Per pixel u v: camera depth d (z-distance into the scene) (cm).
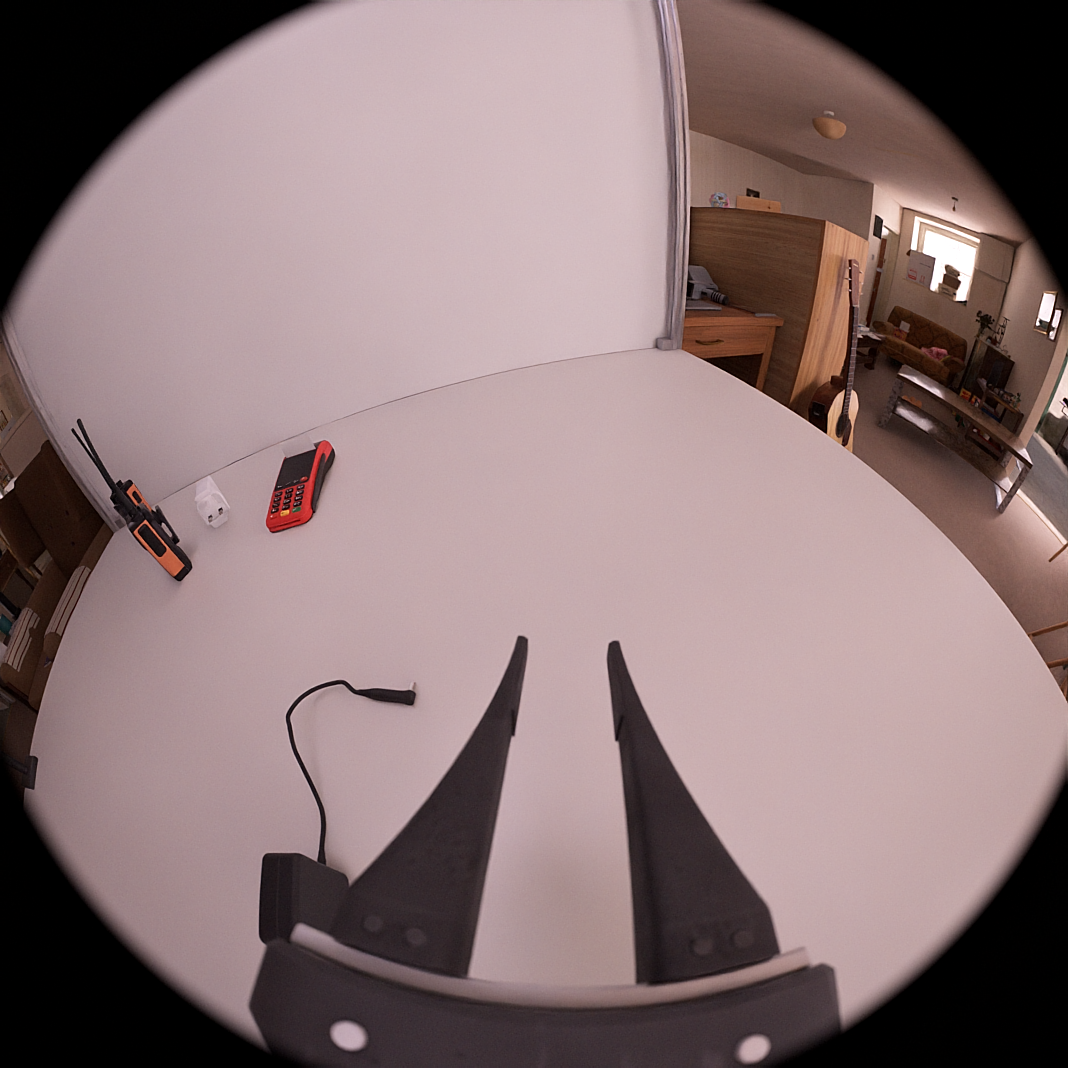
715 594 30.8
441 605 32.7
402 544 38.8
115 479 47.5
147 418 45.3
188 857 13.9
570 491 42.5
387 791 21.1
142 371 39.3
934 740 16.2
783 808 17.3
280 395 57.8
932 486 136.7
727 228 102.9
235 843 16.3
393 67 22.6
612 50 26.0
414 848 5.9
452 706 25.9
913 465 151.4
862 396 219.8
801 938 9.9
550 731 24.1
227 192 27.7
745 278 109.5
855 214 244.7
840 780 17.3
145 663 27.9
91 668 26.1
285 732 24.0
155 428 47.6
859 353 277.0
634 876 6.2
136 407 42.5
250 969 8.3
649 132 41.3
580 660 27.9
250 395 54.8
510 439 52.1
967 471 144.9
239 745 22.6
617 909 14.7
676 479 42.6
